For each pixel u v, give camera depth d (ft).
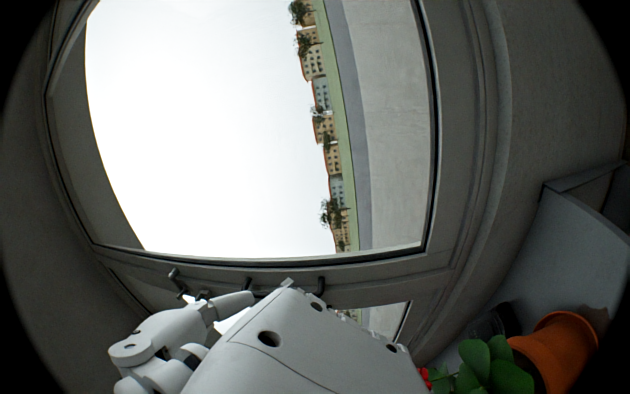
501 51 0.324
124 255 1.230
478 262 0.696
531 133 0.400
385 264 0.857
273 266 0.960
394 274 0.889
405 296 0.983
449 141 0.576
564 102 0.278
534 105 0.349
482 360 0.257
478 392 0.175
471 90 0.477
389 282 0.889
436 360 1.299
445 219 0.721
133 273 1.303
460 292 0.820
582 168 0.359
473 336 0.639
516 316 0.485
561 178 0.387
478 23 0.323
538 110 0.351
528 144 0.421
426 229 0.786
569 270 0.231
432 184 0.687
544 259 0.394
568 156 0.374
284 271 0.934
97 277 1.639
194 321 0.171
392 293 0.914
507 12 0.216
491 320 0.574
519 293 0.516
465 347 0.357
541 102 0.331
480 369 0.241
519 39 0.253
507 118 0.423
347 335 0.172
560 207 0.327
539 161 0.436
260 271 0.955
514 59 0.301
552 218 0.372
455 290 0.882
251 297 0.313
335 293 0.934
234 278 1.020
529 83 0.319
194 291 1.140
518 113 0.385
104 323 1.380
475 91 0.502
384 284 0.886
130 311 2.106
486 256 0.677
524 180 0.486
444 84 0.490
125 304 2.058
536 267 0.437
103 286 1.706
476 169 0.585
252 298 0.314
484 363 0.241
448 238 0.766
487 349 0.267
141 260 1.172
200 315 0.197
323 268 0.908
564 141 0.354
